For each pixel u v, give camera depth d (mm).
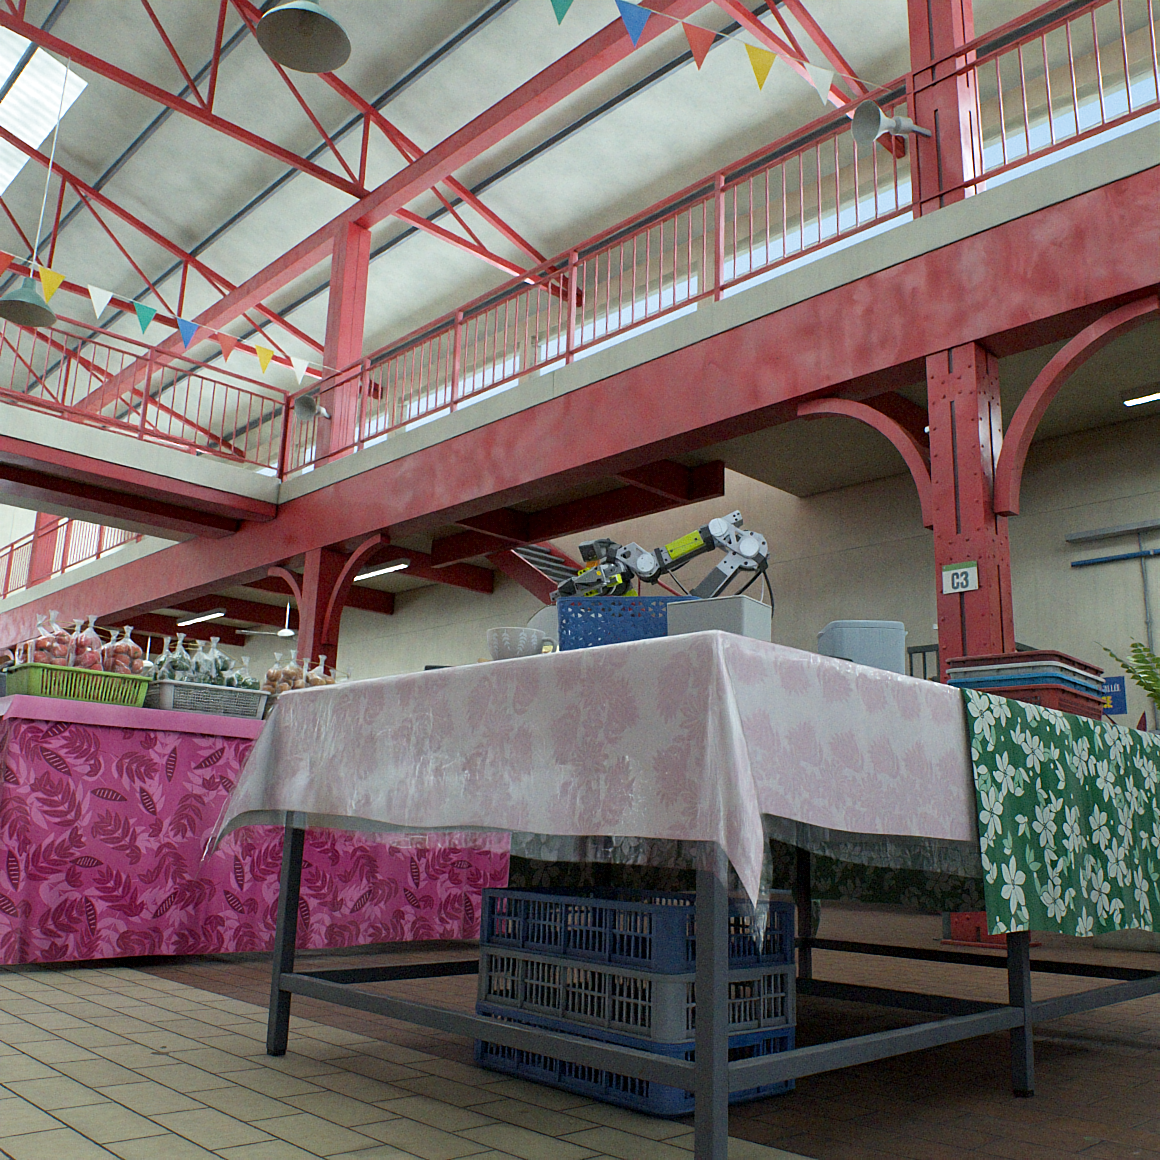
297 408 11105
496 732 1943
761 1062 1594
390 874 4394
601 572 2362
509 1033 1824
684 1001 1982
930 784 1987
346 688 2338
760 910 2160
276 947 2406
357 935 4255
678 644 1667
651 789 1642
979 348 6180
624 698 1726
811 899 3870
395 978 2582
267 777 2485
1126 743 2685
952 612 5940
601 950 2320
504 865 4806
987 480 6006
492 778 1925
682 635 1666
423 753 2089
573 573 13325
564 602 1980
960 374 6166
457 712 2037
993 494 6063
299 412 11115
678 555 2454
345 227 12019
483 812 1923
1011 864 2127
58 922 3475
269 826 4071
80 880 3553
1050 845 2248
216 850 3892
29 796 3501
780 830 3845
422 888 4492
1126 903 2486
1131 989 2604
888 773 1892
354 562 10800
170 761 3843
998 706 2215
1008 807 2162
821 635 2199
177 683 3940
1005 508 5921
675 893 2494
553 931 2226
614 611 1960
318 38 6081
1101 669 3093
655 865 3397
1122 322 5628
